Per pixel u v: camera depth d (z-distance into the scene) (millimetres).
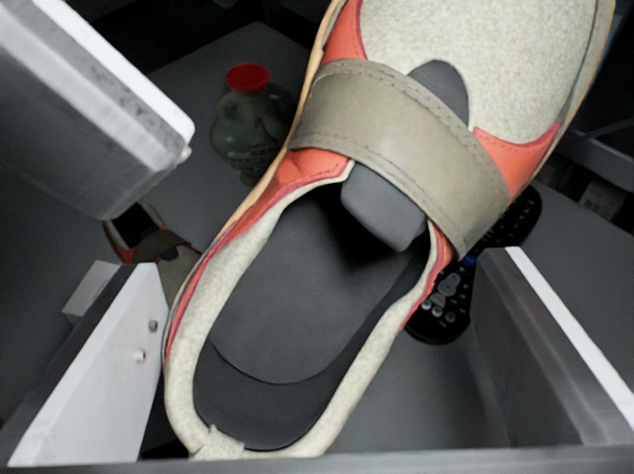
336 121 94
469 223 98
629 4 439
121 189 67
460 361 399
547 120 111
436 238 96
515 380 91
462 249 102
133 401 98
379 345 112
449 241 98
